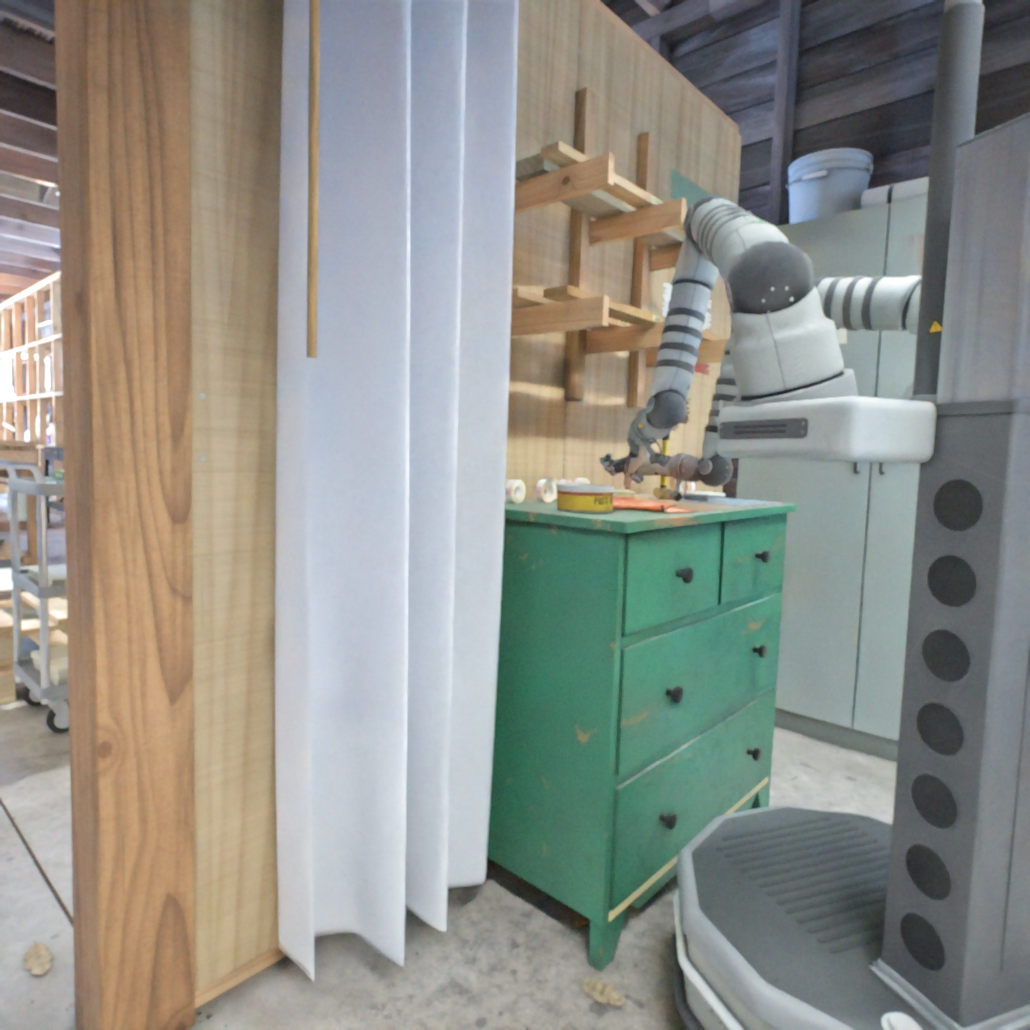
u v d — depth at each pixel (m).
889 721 2.161
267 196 1.127
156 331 0.996
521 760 1.378
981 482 0.803
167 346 1.009
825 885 1.124
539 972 1.255
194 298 1.052
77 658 1.025
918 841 0.880
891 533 2.138
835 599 2.259
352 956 1.280
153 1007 1.066
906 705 0.897
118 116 0.939
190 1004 1.110
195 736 1.104
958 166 0.847
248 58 1.087
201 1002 1.157
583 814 1.274
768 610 1.735
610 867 1.257
